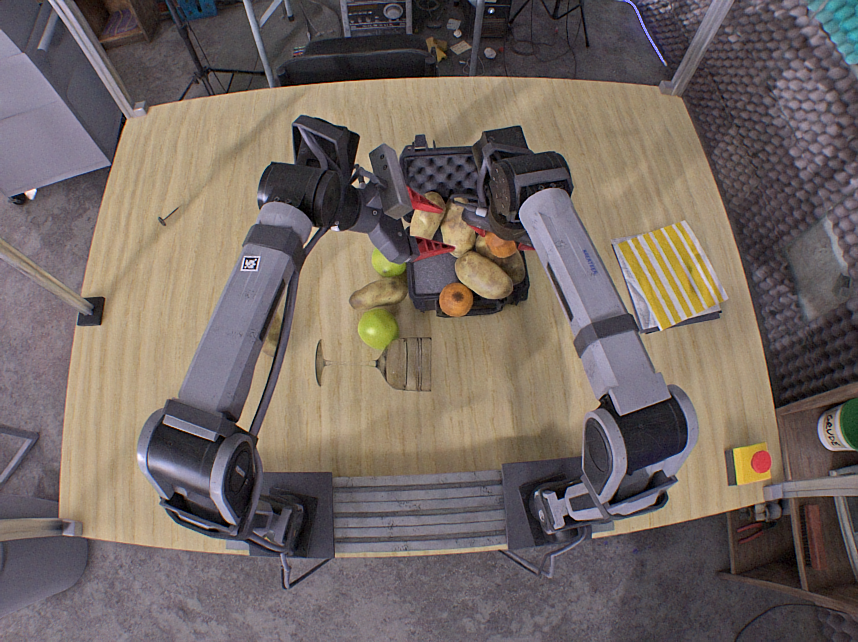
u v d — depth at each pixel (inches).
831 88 48.55
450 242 32.96
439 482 30.23
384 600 55.07
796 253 60.31
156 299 36.13
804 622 51.93
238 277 17.16
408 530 29.17
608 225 38.51
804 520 40.86
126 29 86.29
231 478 14.49
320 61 45.57
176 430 14.63
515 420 33.17
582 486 20.40
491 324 35.56
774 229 64.28
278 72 46.71
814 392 56.91
